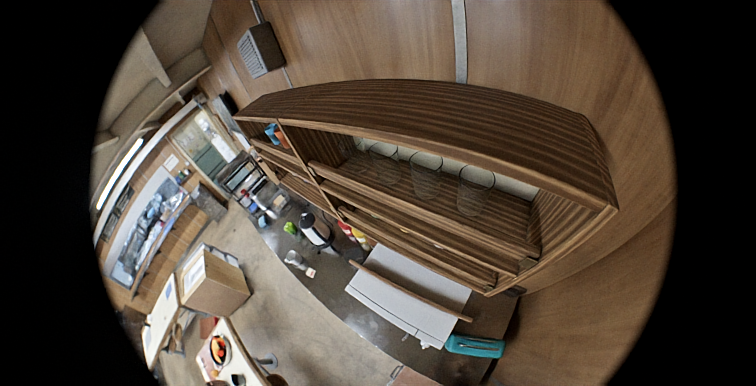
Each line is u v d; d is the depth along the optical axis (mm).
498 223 341
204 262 1358
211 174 4225
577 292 326
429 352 656
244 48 392
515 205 355
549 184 124
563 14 91
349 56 357
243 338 1454
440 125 195
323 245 1145
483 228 255
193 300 1126
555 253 166
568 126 155
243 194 1686
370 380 1129
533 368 303
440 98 241
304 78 496
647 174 103
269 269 2086
